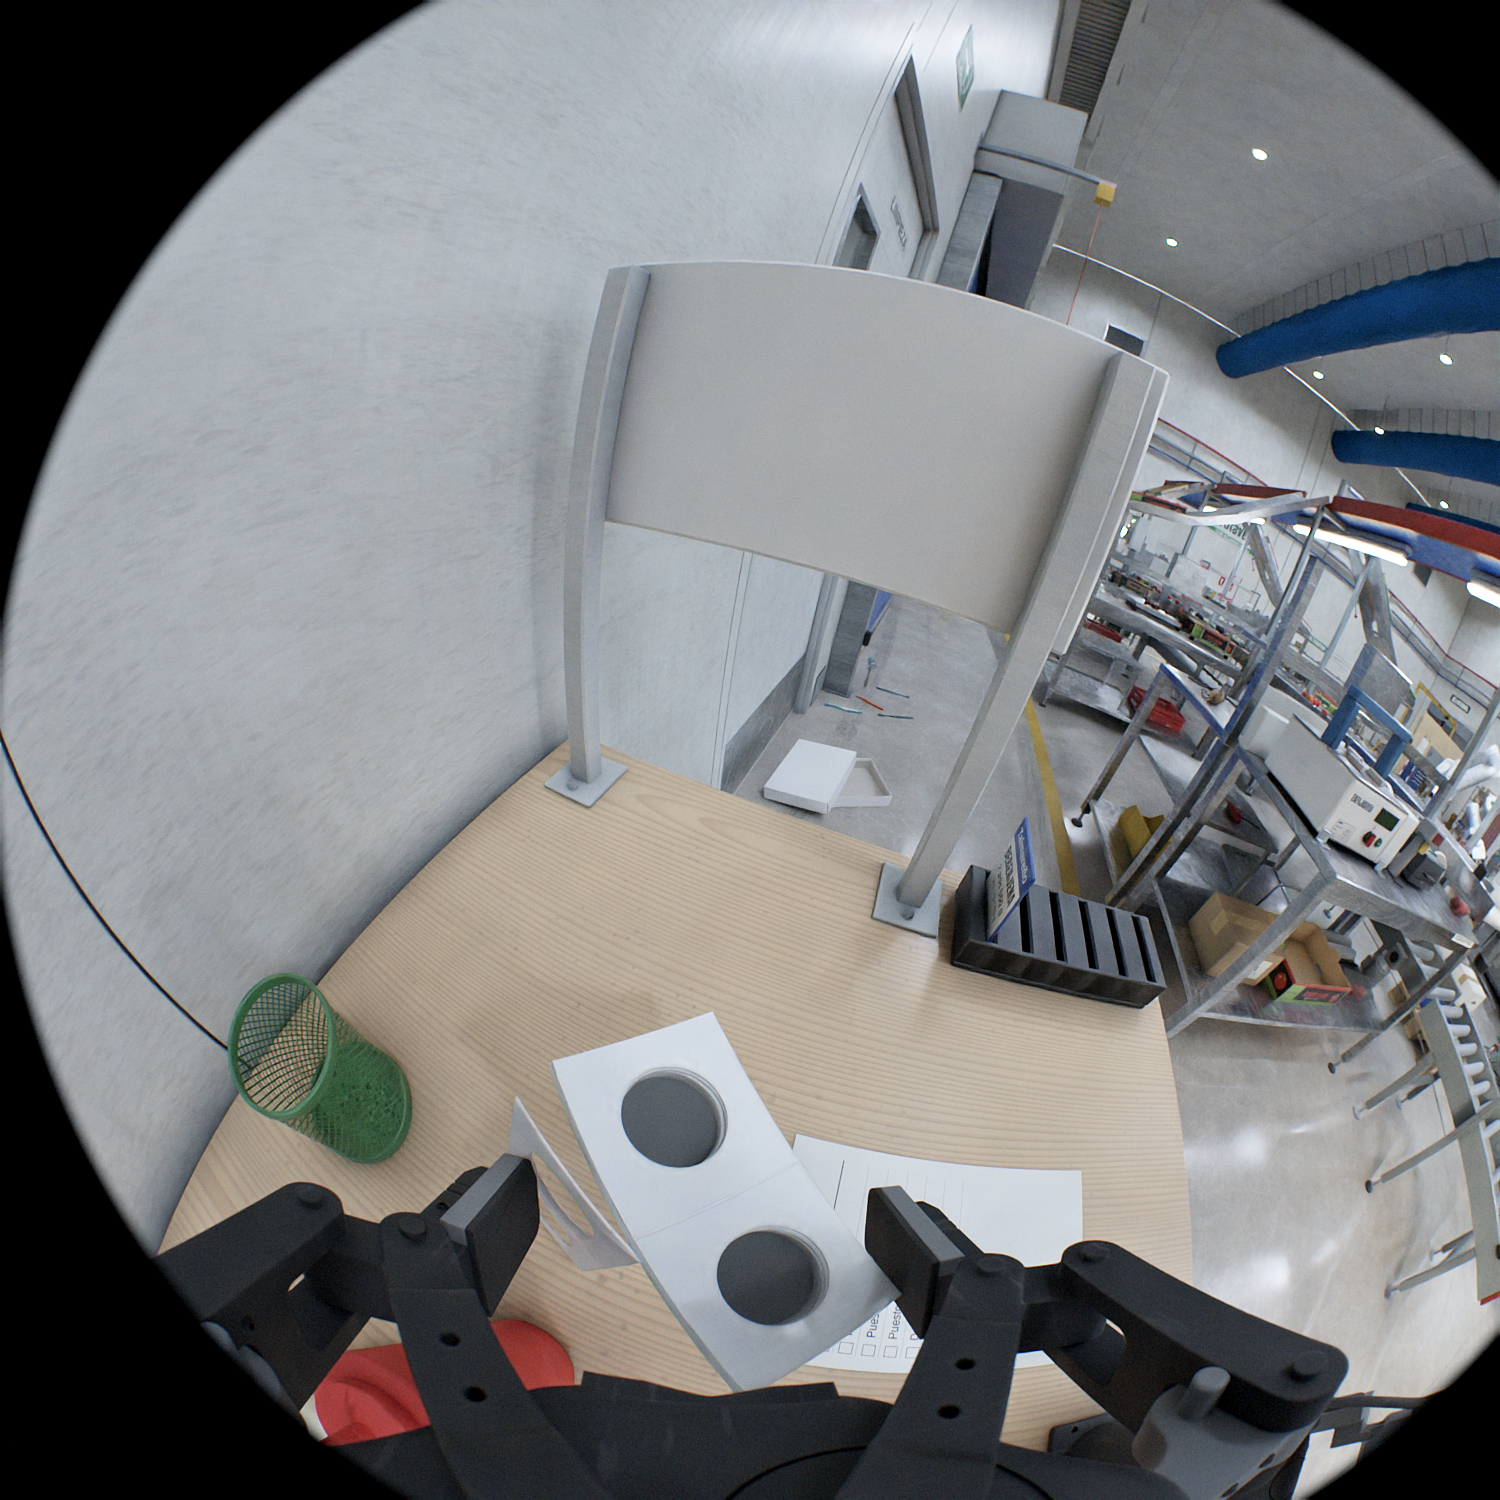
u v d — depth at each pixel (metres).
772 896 0.400
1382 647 2.205
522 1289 0.110
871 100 0.303
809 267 0.206
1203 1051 1.131
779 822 0.476
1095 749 2.755
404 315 0.119
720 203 0.286
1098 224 5.934
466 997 0.239
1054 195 0.994
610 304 0.211
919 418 0.251
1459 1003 0.998
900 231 0.875
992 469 0.259
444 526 0.242
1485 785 5.537
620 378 0.254
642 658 0.625
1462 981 1.040
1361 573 1.974
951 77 0.377
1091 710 3.312
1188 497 4.227
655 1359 0.104
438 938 0.262
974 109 0.609
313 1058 0.134
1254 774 0.994
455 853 0.324
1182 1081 1.036
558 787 0.420
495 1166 0.059
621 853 0.389
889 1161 0.240
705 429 0.276
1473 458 2.944
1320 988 0.928
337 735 0.202
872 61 0.215
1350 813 0.692
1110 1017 0.366
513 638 0.365
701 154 0.211
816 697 2.320
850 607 2.189
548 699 0.448
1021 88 0.814
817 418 0.262
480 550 0.287
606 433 0.273
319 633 0.169
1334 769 0.725
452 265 0.123
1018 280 1.951
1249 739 1.047
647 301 0.226
